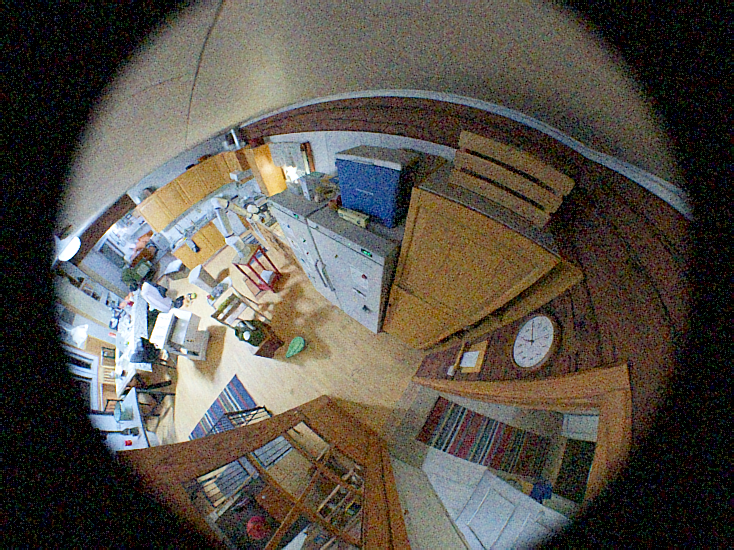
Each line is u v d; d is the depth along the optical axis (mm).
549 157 432
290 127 1211
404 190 736
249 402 1365
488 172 401
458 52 130
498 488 526
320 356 1905
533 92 160
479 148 370
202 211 2529
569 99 97
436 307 924
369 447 909
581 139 238
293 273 2738
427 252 673
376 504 311
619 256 159
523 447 910
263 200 2224
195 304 2138
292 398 1515
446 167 680
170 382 1116
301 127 1155
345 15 65
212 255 2874
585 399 121
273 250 3090
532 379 310
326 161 1322
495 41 69
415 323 1282
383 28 95
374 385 1704
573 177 394
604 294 189
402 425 1383
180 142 523
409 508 386
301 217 945
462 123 596
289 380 1657
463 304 754
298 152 1273
